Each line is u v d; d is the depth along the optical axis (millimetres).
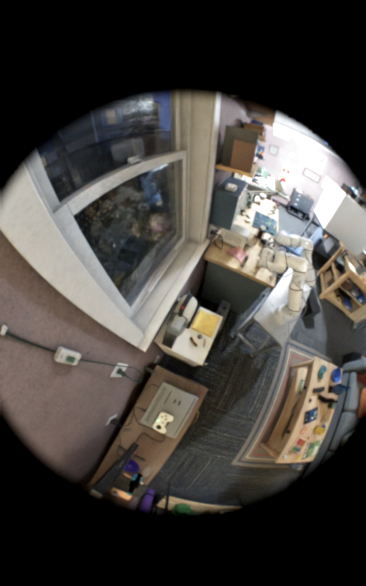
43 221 112
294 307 718
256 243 1226
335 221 1291
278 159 2077
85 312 264
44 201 104
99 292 284
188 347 801
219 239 1226
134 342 569
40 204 95
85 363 331
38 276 149
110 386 526
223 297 1543
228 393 1330
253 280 1123
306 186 2237
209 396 1324
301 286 632
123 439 696
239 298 1420
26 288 133
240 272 1086
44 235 123
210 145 373
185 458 988
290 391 1168
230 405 1269
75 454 321
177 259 854
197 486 770
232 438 1087
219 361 1487
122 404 769
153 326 678
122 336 456
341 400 882
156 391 877
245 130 305
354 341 1438
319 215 1676
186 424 774
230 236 1117
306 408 805
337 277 1466
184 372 1440
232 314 1722
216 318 863
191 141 375
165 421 716
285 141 1497
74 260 193
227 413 1230
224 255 1139
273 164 2287
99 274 384
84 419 377
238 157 441
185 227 816
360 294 1216
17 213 71
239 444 1042
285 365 1421
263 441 1021
